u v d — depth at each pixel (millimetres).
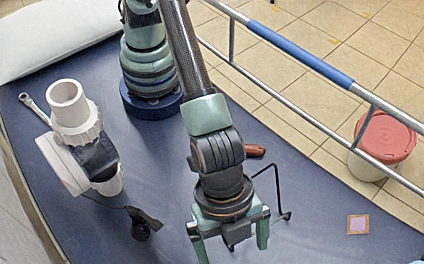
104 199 599
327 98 1871
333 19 2562
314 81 2000
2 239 408
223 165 313
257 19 2584
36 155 679
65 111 454
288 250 498
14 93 849
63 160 468
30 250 513
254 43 2339
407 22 2489
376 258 441
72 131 470
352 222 529
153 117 794
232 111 831
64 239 498
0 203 552
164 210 589
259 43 2337
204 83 347
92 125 487
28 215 727
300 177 652
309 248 495
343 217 546
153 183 647
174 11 374
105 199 600
